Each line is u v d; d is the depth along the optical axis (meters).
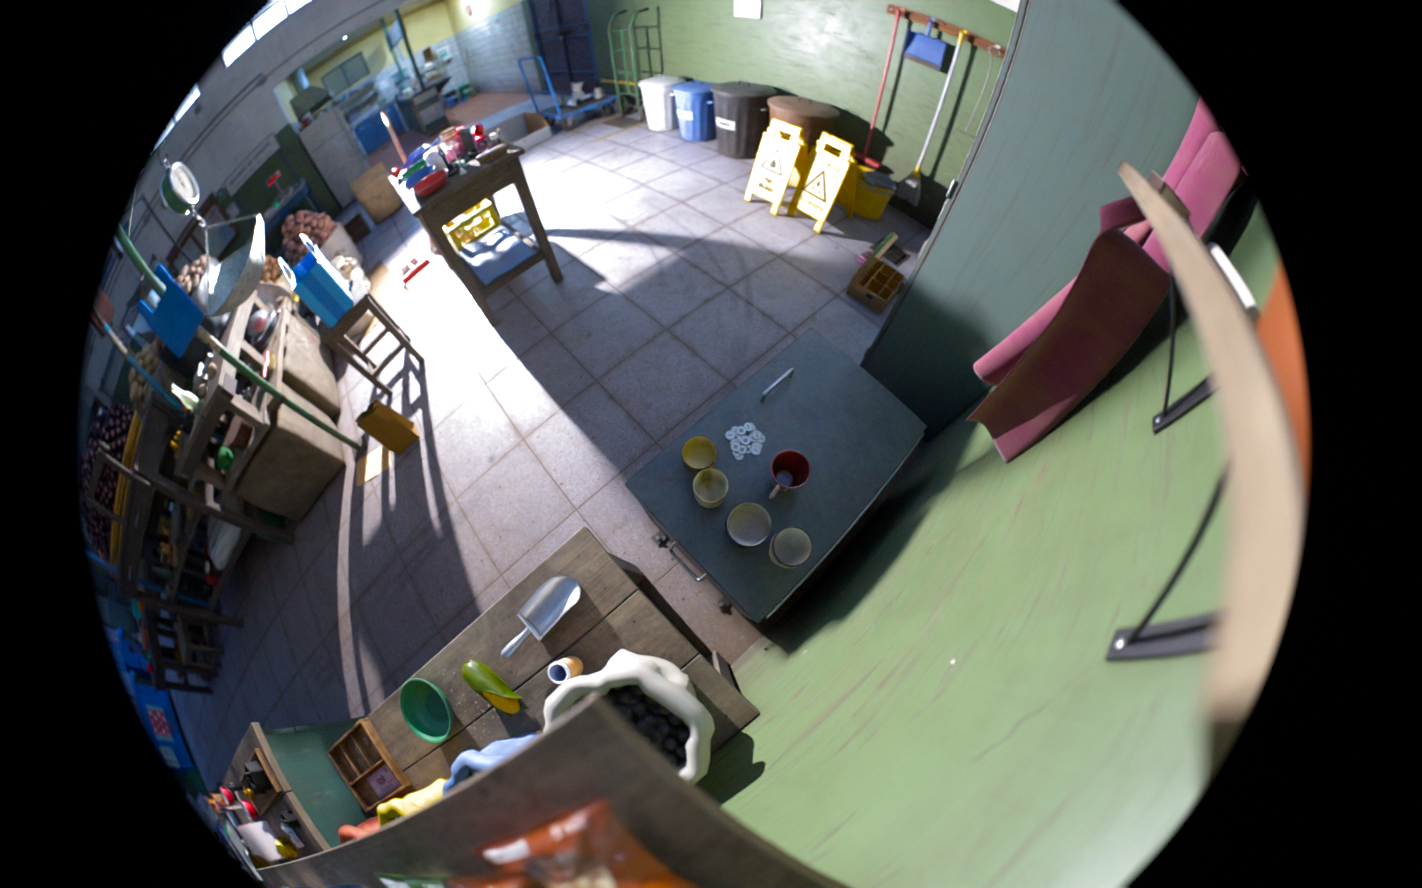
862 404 0.994
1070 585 0.201
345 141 2.223
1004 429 0.509
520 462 1.442
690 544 0.864
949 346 1.038
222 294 0.537
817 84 1.724
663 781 0.144
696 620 1.205
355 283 1.217
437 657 0.606
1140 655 0.082
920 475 1.103
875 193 1.840
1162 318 0.190
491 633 0.634
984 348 0.923
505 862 0.100
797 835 0.211
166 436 0.553
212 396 0.588
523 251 1.581
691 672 0.609
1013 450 0.495
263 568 1.206
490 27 2.798
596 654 0.624
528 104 3.590
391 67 2.979
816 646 0.678
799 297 1.741
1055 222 0.491
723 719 0.572
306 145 1.763
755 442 0.953
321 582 1.213
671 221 2.012
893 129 1.648
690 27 1.803
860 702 0.367
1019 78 0.292
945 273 0.875
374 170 2.056
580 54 2.734
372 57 2.418
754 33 1.598
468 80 4.572
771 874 0.114
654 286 1.786
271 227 1.904
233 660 0.893
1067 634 0.167
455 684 0.585
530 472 1.425
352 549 1.289
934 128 1.385
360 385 1.656
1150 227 0.156
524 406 1.542
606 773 0.145
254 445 0.882
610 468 1.424
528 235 2.043
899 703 0.302
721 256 1.867
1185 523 0.094
